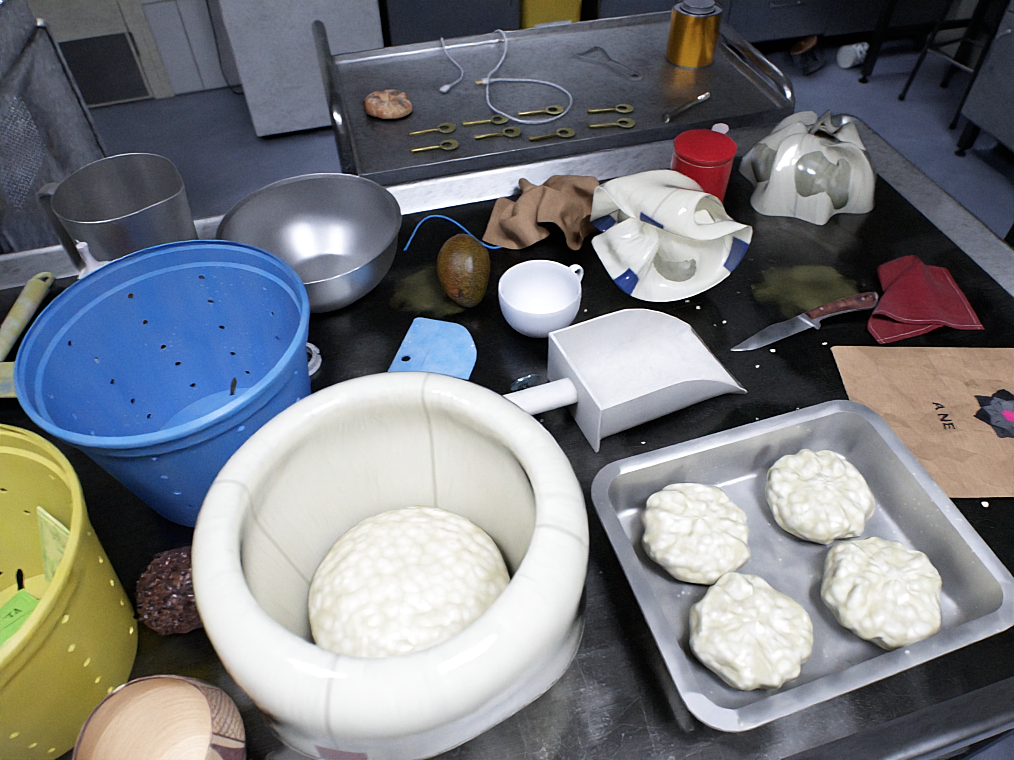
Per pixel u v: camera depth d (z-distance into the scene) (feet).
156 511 2.427
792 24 9.936
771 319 3.060
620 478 2.312
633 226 2.911
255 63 8.543
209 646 2.165
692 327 3.038
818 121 3.583
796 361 2.896
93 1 9.207
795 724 1.980
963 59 10.412
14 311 3.076
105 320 2.418
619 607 2.224
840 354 2.902
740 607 2.049
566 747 1.958
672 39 4.703
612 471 2.306
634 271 2.885
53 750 1.900
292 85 8.855
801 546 2.343
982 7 9.828
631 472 2.310
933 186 3.538
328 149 9.259
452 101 4.502
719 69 4.745
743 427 2.412
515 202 3.650
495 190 3.695
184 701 1.896
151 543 2.405
